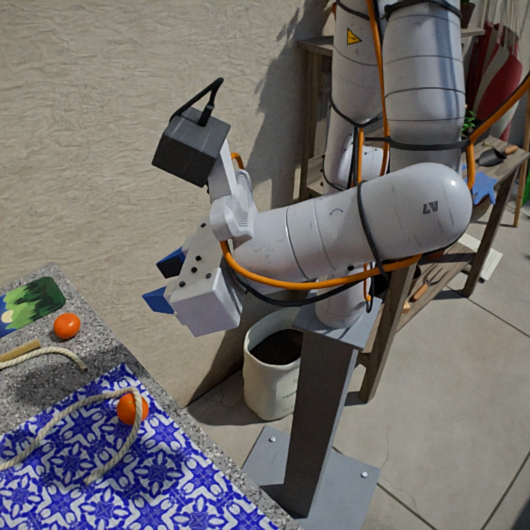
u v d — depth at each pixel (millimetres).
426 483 1505
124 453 665
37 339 816
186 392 1711
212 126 378
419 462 1571
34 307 906
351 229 374
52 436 686
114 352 829
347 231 376
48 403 735
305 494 1297
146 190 1132
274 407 1642
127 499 616
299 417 1057
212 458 676
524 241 2642
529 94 2306
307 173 1428
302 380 968
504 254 2534
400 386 1837
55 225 992
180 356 1573
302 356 921
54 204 965
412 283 1817
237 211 383
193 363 1650
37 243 979
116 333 1299
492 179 1532
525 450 1579
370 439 1651
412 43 337
